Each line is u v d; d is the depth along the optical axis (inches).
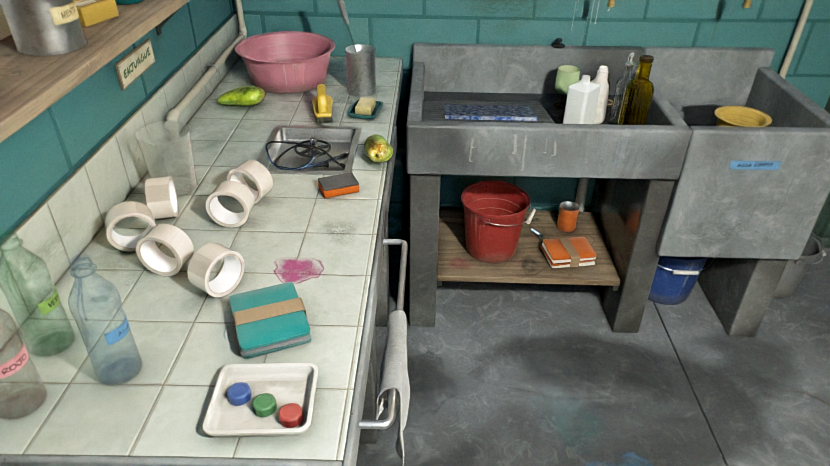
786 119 84.15
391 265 106.42
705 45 91.97
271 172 63.63
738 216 79.68
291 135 73.21
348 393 39.76
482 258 92.27
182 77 71.74
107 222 50.56
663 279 95.74
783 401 83.12
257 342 41.64
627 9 89.39
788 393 84.28
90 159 53.00
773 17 89.63
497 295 100.16
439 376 85.67
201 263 45.54
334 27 91.85
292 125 73.13
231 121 73.96
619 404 82.13
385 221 58.70
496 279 89.92
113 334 38.11
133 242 52.60
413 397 82.56
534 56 91.53
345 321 45.33
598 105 83.55
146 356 42.29
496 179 105.36
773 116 87.28
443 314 96.21
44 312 40.43
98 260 51.10
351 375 41.02
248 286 48.53
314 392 38.68
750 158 75.10
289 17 91.25
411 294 90.15
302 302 45.07
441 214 102.08
